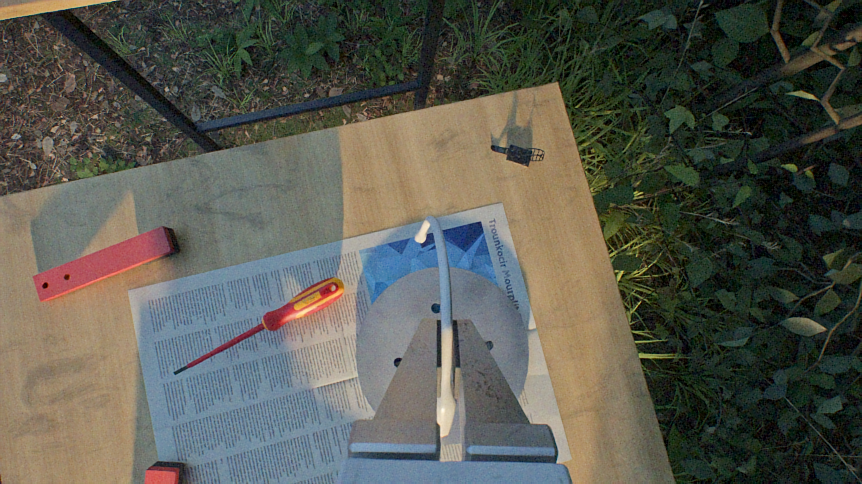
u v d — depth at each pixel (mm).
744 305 920
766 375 1038
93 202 487
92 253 466
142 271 483
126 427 462
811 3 684
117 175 493
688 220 997
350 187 515
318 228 506
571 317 520
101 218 486
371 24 1314
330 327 493
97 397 463
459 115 538
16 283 470
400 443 128
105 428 460
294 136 517
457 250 517
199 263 489
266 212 503
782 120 1031
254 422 474
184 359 475
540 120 547
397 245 511
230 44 1288
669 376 1241
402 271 508
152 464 460
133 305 477
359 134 524
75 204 485
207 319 483
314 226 506
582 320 520
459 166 530
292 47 1302
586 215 537
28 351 463
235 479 465
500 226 525
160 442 463
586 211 538
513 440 130
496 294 506
